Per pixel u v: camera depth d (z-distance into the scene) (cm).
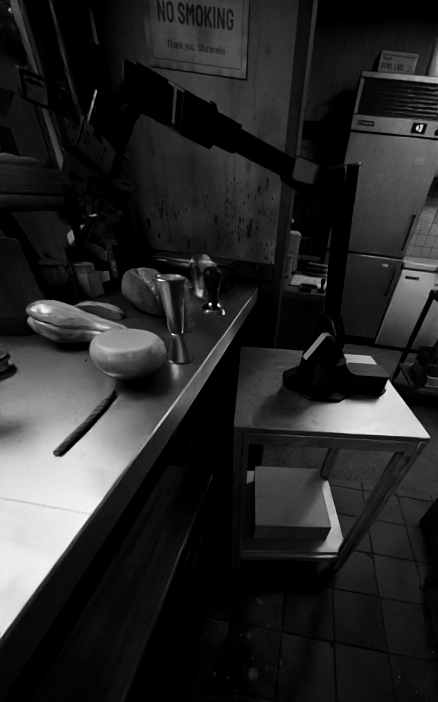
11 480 25.6
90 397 36.5
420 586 118.3
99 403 34.5
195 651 95.6
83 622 45.0
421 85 195.0
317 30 222.0
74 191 38.8
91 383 39.0
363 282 279.2
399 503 152.9
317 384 74.6
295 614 107.0
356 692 91.2
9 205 49.8
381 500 84.4
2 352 39.2
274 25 59.8
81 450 29.2
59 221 275.3
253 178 76.6
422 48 220.6
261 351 94.6
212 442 118.8
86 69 216.0
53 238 271.9
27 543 21.4
